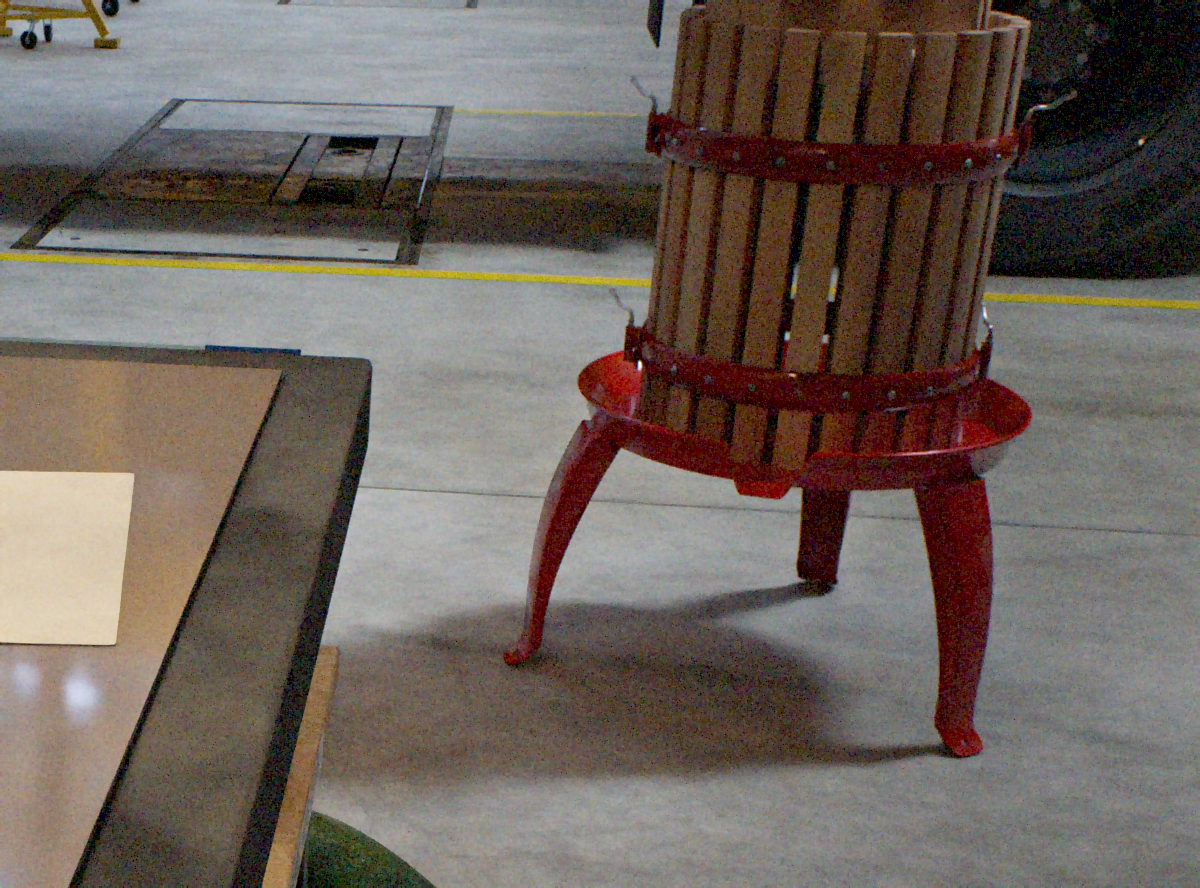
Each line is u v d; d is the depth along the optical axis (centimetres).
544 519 270.2
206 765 49.3
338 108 733.7
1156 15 480.0
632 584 304.0
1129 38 486.9
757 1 242.3
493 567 310.5
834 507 296.6
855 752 252.0
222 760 49.5
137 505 65.6
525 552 316.5
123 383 78.7
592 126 696.2
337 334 439.0
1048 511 334.1
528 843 230.6
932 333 242.6
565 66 837.8
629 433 254.0
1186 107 468.6
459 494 341.9
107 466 69.3
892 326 240.5
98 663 54.0
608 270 495.3
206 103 744.6
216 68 831.8
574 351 426.2
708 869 225.1
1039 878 223.3
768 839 231.5
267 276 489.3
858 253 236.9
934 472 242.2
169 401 76.4
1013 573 308.3
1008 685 270.5
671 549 317.7
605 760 249.9
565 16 1008.8
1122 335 438.4
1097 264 501.5
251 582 60.4
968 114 232.5
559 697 266.9
